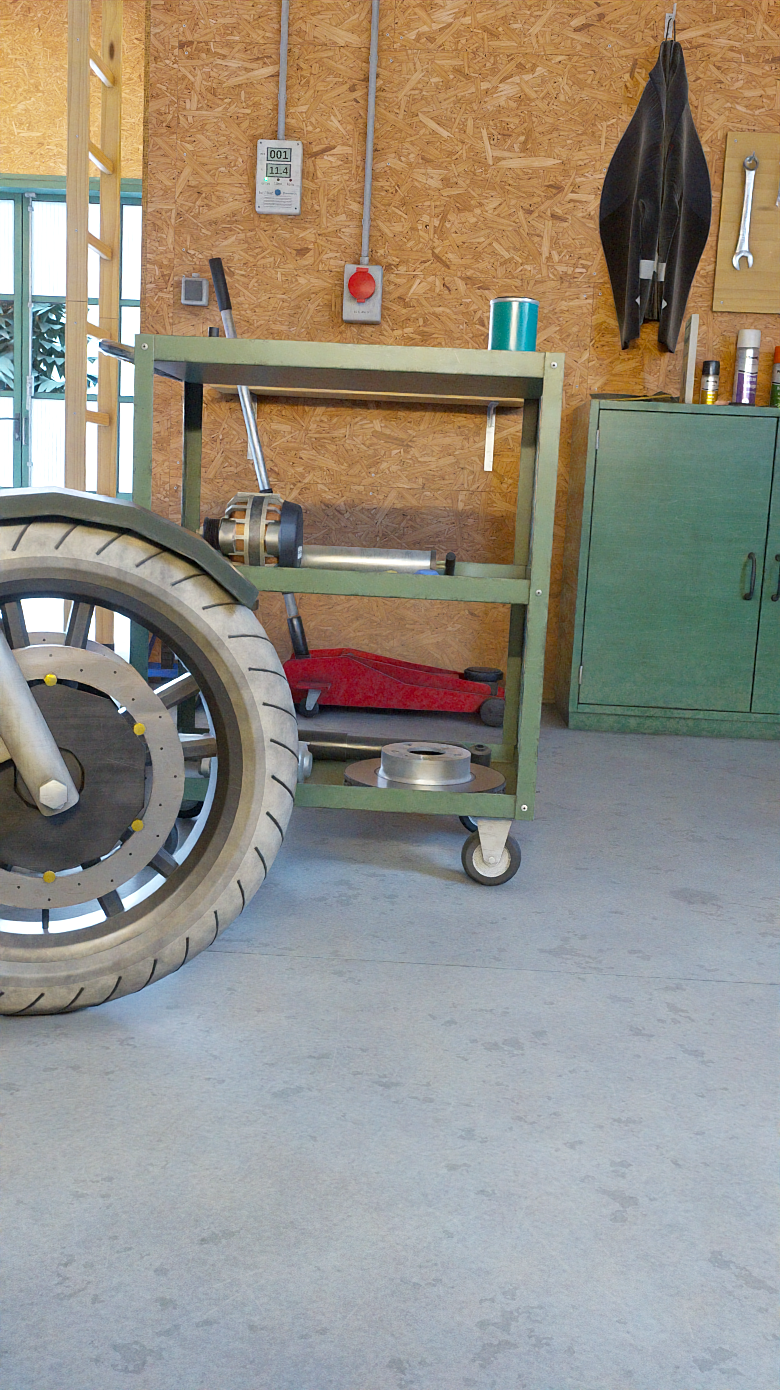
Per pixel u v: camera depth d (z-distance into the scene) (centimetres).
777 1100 137.7
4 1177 115.3
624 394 360.8
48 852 141.9
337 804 201.8
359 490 385.6
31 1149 120.3
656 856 230.3
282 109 366.9
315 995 160.0
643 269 360.2
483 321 376.6
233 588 144.0
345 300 370.9
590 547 344.2
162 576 142.0
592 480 341.4
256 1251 106.1
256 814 149.7
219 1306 98.8
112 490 447.6
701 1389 92.1
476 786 210.1
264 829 150.6
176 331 380.2
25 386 1020.3
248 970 167.1
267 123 370.1
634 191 365.2
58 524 139.0
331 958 173.2
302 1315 98.2
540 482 192.5
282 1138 124.6
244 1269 103.6
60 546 138.1
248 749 148.8
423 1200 114.9
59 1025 147.7
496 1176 119.6
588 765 306.2
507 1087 137.6
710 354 375.8
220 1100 131.6
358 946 177.8
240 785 149.9
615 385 378.1
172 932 148.9
